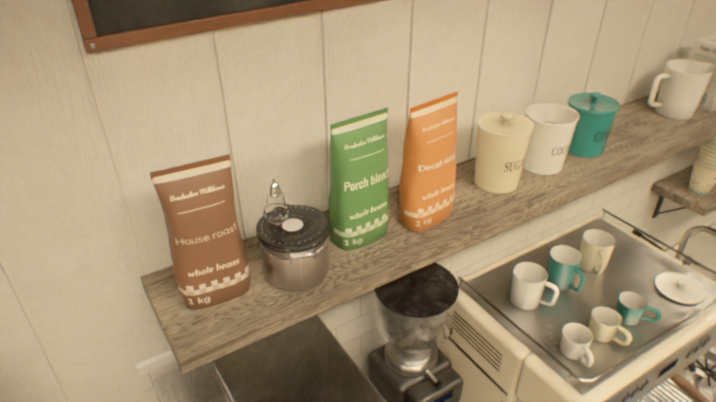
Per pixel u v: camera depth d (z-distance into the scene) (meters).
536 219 1.693
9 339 0.973
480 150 1.229
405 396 1.362
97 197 0.931
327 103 1.084
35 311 0.973
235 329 0.935
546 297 1.447
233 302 0.988
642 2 1.457
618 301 1.358
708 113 1.582
